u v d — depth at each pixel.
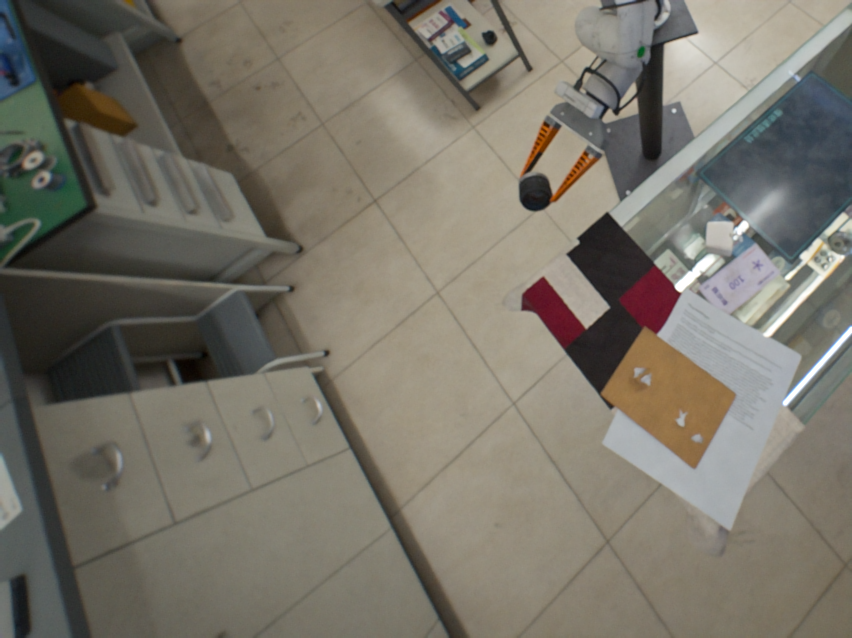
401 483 1.467
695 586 1.318
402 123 2.003
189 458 1.024
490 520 1.413
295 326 1.686
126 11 2.041
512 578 1.353
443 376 1.585
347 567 1.145
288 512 1.122
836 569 1.313
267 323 1.697
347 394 1.582
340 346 1.647
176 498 0.948
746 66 2.004
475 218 1.807
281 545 1.052
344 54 2.177
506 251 1.746
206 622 0.844
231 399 1.215
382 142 1.972
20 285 1.043
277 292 1.727
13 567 0.728
